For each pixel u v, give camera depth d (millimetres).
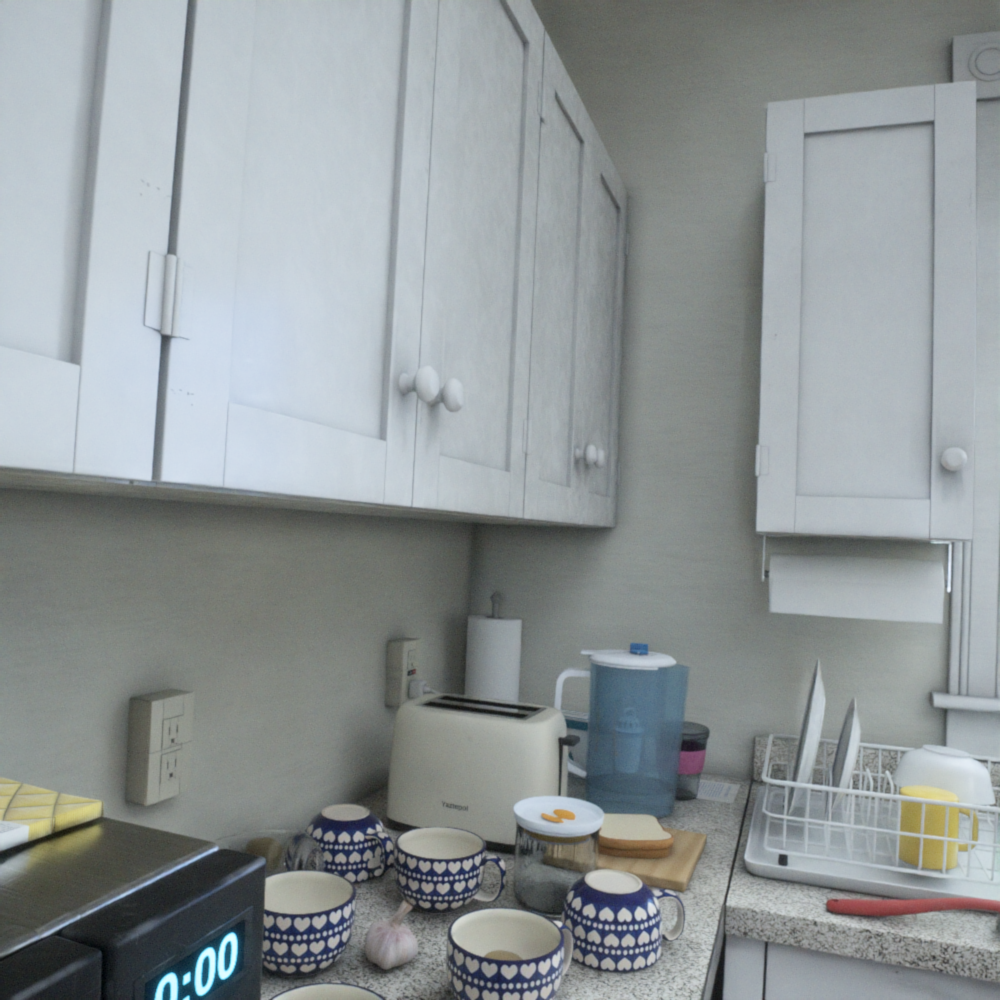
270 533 1163
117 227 477
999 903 996
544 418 1295
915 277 1306
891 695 1565
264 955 824
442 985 842
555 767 1244
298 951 818
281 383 646
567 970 883
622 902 900
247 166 598
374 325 782
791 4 1699
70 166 454
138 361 497
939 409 1277
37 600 805
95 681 876
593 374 1581
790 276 1365
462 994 765
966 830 1367
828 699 1604
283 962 819
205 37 539
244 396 604
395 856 1016
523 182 1148
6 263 419
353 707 1393
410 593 1585
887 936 995
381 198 787
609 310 1693
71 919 357
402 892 1002
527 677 1817
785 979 1051
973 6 1577
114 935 345
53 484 585
